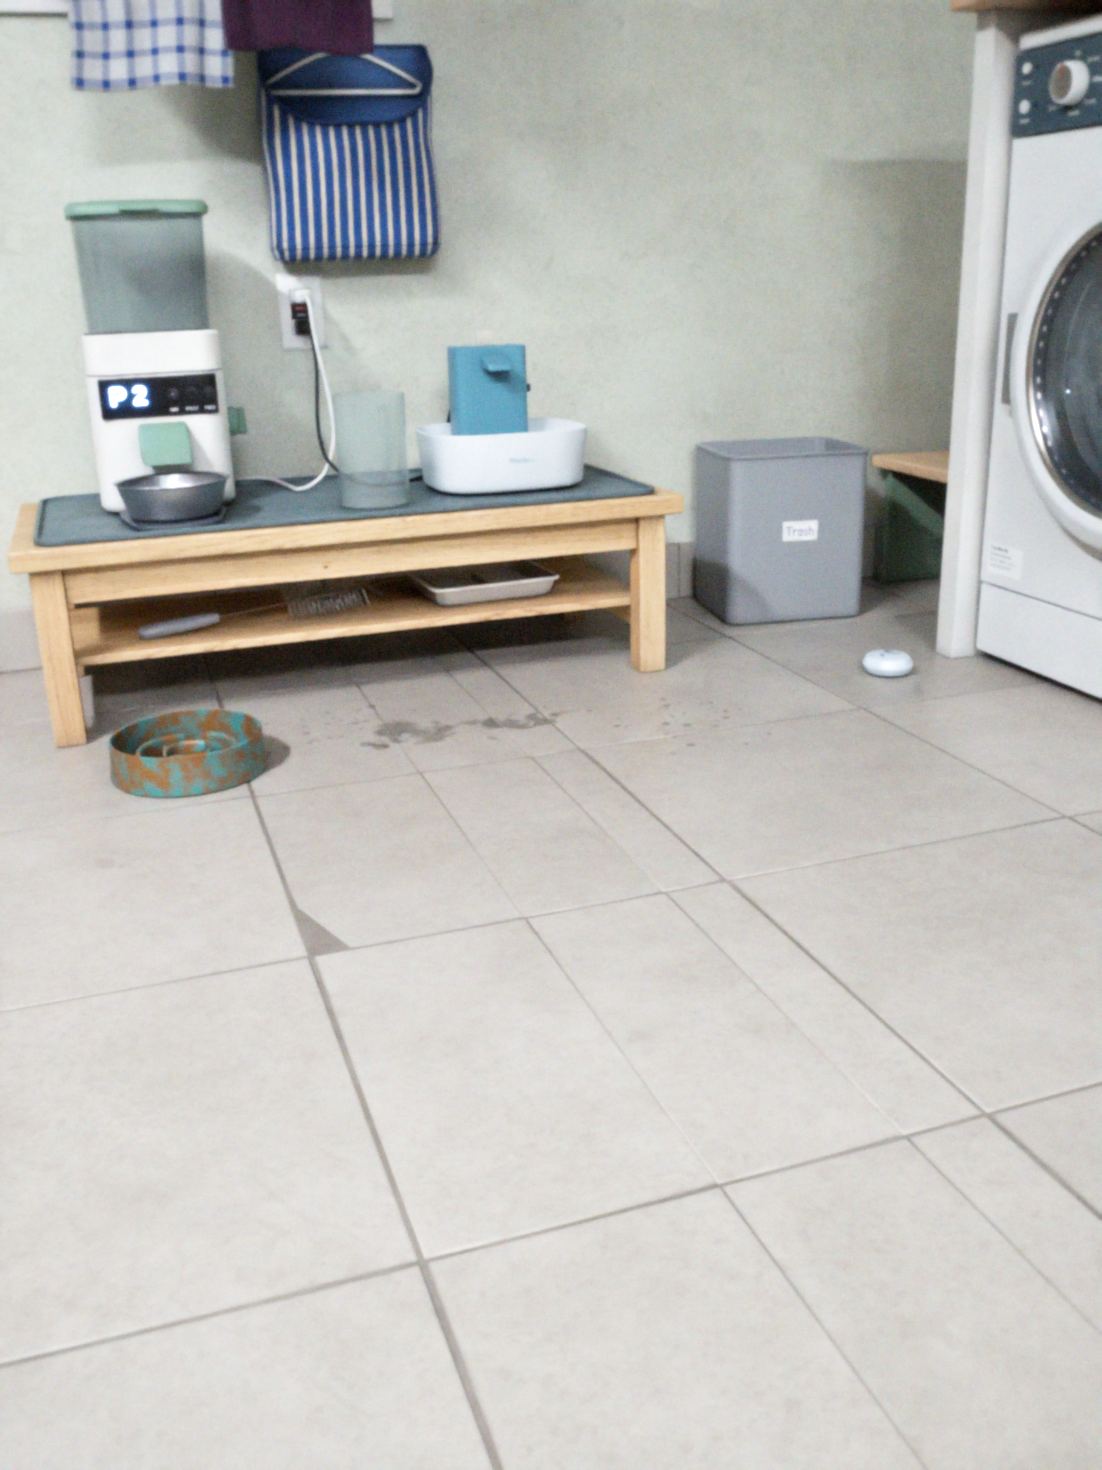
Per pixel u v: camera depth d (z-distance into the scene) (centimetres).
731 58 210.5
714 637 210.3
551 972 110.3
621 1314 73.4
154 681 195.5
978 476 186.7
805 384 232.6
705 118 212.1
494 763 158.3
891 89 220.9
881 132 222.7
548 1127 90.0
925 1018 101.8
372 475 208.0
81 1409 67.8
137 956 114.8
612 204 211.6
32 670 203.3
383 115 194.1
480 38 197.2
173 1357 71.1
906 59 220.1
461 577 200.7
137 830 141.6
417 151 190.7
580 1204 82.4
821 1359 69.8
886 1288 74.6
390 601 193.8
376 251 194.6
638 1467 63.7
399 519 171.4
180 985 109.8
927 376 240.2
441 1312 74.1
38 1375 70.0
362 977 110.3
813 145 219.5
